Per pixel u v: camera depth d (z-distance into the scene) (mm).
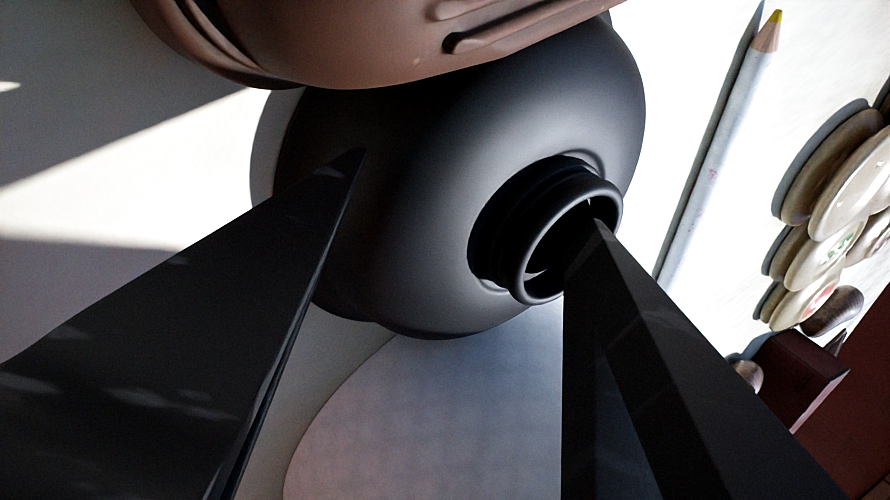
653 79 183
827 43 237
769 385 497
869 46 262
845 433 1438
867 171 307
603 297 97
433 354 177
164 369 55
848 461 1462
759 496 67
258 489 190
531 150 120
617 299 93
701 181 235
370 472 168
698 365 82
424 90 111
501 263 130
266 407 82
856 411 1391
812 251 346
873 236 411
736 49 200
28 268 106
